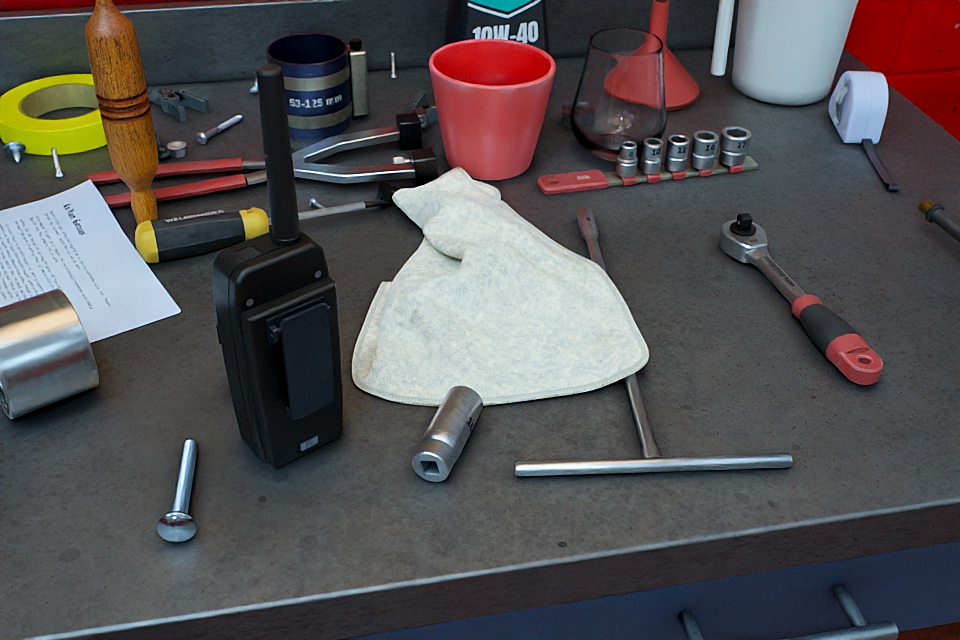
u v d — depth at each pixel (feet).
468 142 2.976
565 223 2.883
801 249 2.797
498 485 2.084
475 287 2.444
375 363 2.303
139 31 3.437
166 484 2.072
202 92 3.518
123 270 2.663
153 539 1.959
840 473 2.126
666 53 3.460
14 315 2.132
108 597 1.851
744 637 2.379
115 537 1.961
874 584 2.359
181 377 2.334
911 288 2.658
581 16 3.717
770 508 2.046
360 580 1.890
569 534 1.985
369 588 1.877
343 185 3.032
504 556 1.939
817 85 3.464
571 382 2.318
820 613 2.383
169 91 3.420
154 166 2.713
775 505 2.053
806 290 2.644
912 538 2.114
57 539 1.955
